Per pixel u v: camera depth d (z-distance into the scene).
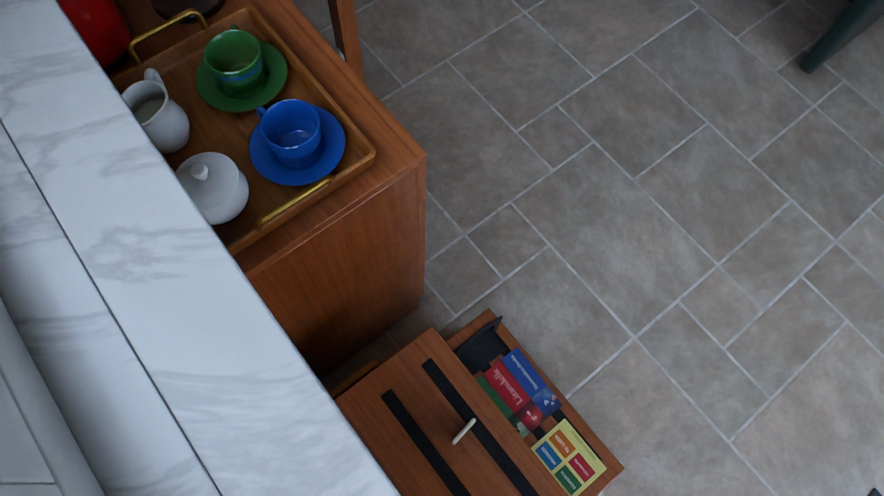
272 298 0.884
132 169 0.554
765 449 1.416
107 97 0.584
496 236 1.608
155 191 0.546
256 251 0.780
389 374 0.991
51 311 0.499
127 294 0.508
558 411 1.200
